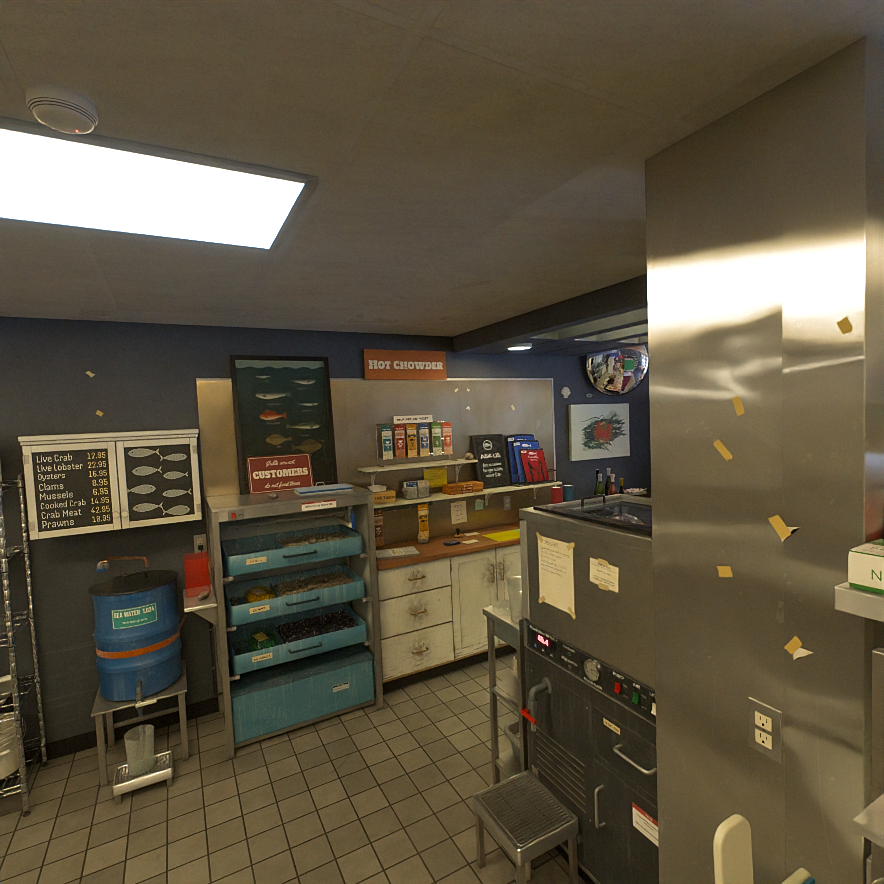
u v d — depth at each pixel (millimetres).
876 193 913
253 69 902
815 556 1000
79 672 2902
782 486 1046
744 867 848
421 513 3605
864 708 945
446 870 2051
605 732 1773
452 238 1800
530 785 2157
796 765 1057
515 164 1285
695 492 1222
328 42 845
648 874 1642
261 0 756
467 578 3600
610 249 1997
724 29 853
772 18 833
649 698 1587
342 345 3586
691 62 931
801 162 979
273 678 2994
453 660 3589
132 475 2735
